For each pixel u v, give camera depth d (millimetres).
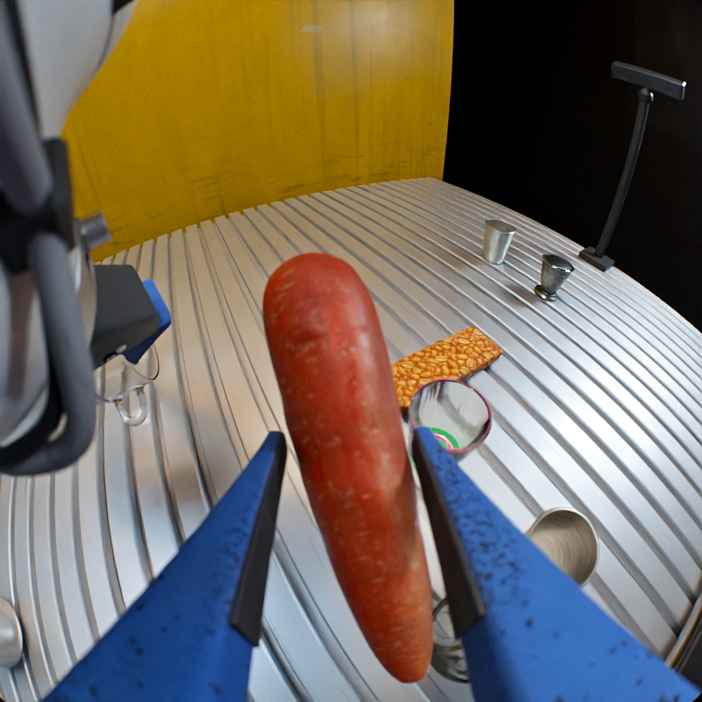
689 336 288
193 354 284
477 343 267
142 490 181
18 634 59
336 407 76
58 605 99
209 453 208
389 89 587
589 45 960
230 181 579
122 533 154
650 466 175
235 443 228
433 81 610
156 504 174
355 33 456
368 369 82
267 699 88
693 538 110
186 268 414
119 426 220
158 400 256
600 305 342
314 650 114
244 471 71
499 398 239
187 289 371
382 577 65
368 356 83
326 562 155
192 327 314
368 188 667
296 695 95
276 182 633
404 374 243
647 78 184
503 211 579
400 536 70
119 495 175
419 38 508
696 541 107
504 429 230
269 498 66
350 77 532
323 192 652
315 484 76
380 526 69
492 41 1547
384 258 421
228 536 51
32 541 131
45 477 172
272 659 110
